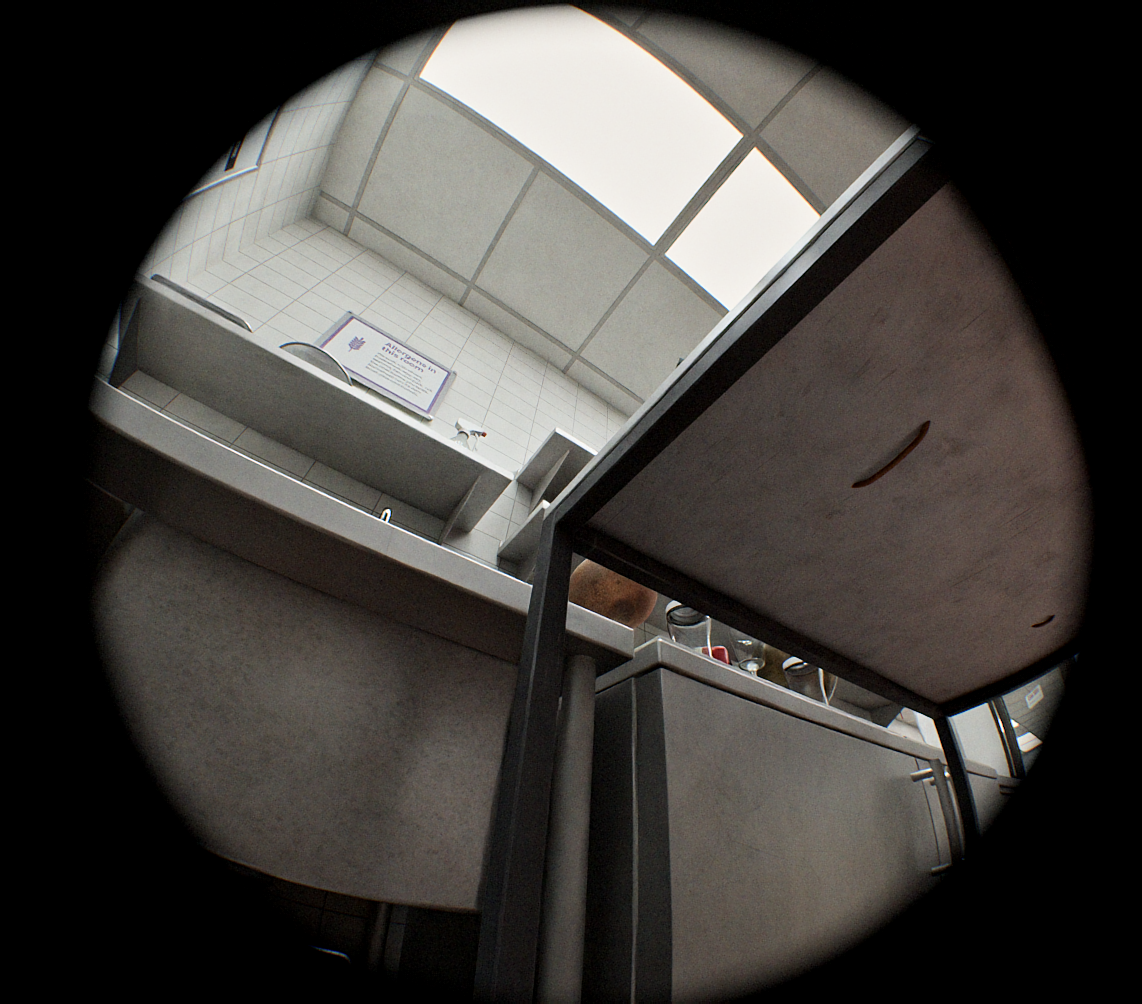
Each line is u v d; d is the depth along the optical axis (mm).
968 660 631
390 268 1935
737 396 334
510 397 1924
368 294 1735
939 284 259
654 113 1508
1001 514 403
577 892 359
